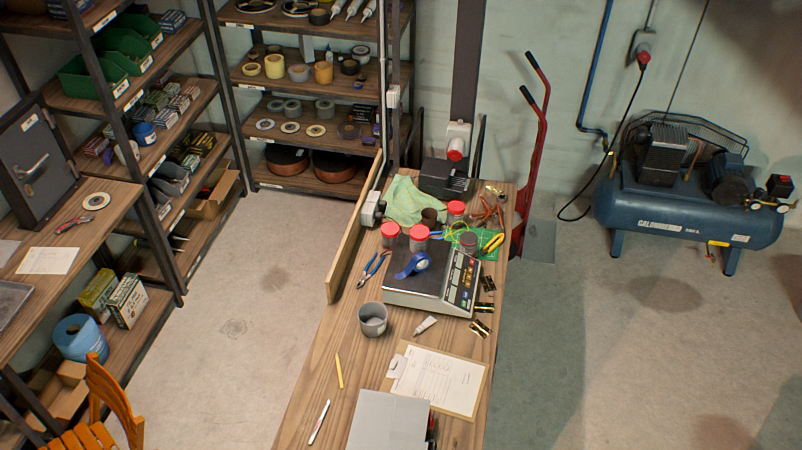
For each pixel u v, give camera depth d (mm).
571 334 3281
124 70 2782
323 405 1981
